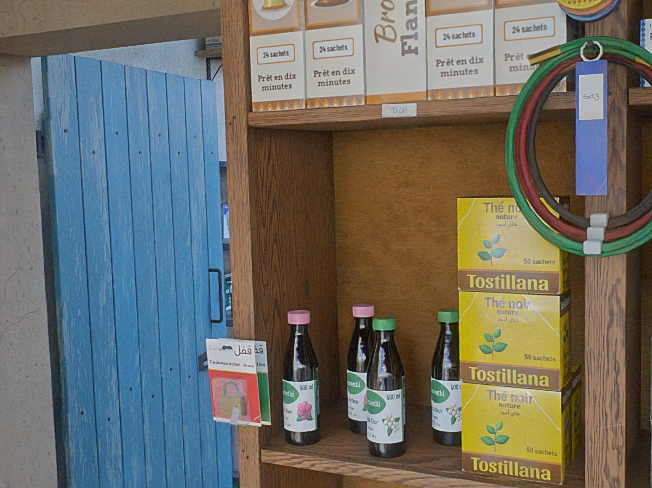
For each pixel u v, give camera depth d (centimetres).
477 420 113.8
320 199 146.4
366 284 150.2
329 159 149.3
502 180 137.0
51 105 228.0
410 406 146.9
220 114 376.8
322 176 147.0
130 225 265.9
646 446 123.2
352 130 148.4
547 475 110.2
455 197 141.0
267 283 130.6
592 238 96.9
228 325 344.2
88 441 244.6
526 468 111.4
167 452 288.5
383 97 113.5
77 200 239.3
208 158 317.6
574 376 118.2
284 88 120.3
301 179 140.0
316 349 146.0
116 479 258.7
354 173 149.1
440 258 143.3
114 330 257.5
